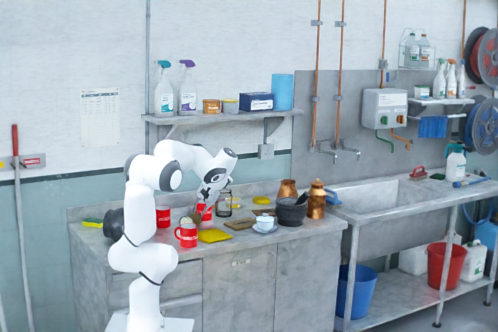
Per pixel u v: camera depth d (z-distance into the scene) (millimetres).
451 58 4135
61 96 2928
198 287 2873
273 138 3641
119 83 3073
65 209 3068
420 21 4062
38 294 3083
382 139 3877
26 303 2982
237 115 3218
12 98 2798
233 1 3300
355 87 3861
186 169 2313
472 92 4512
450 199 3680
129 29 3032
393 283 4159
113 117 3095
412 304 3840
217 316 2969
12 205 2912
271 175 3693
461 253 4117
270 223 3027
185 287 2835
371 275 3737
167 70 3057
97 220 3052
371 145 4042
